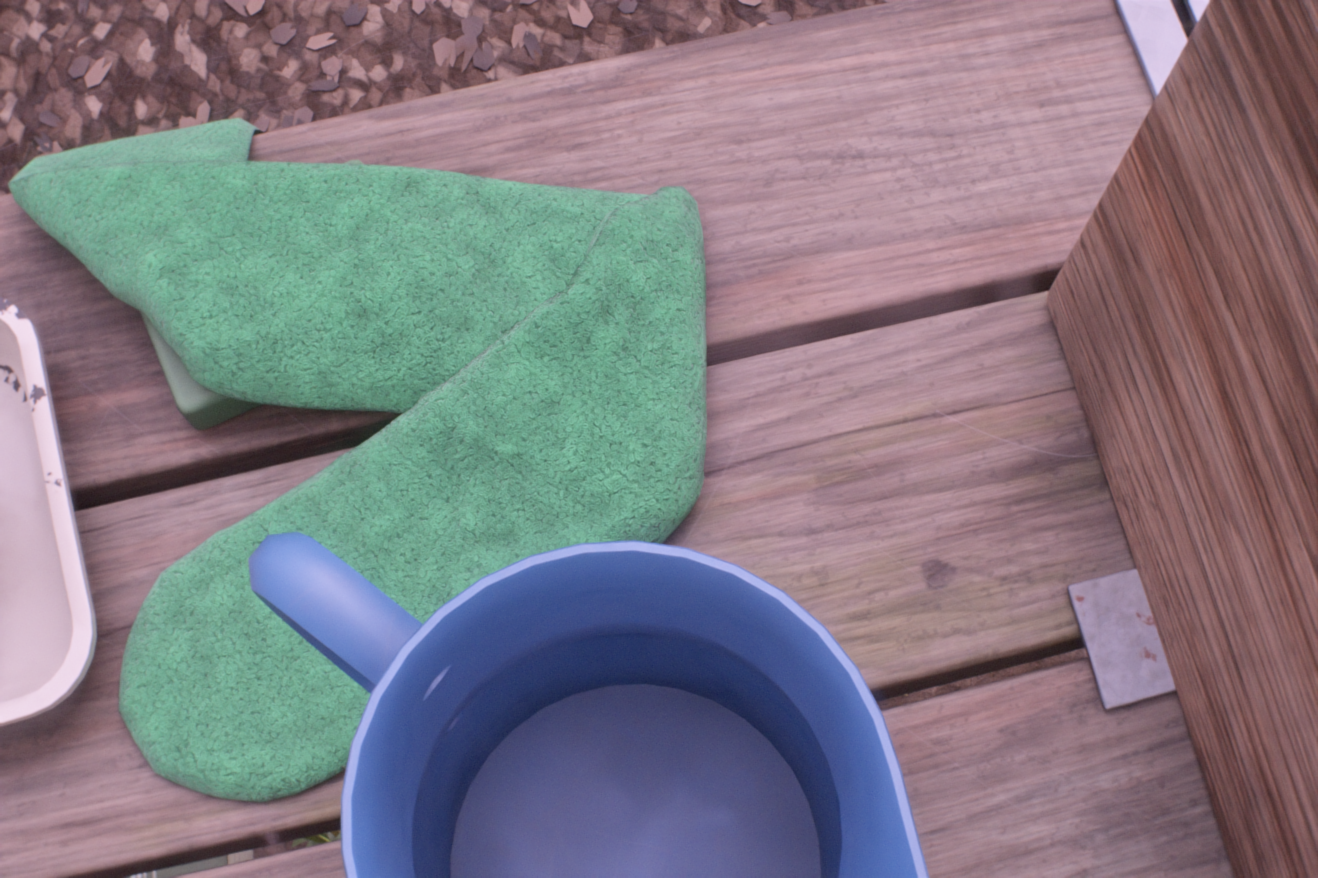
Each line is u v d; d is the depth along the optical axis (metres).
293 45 1.458
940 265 0.515
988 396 0.500
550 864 0.448
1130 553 0.484
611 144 0.528
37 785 0.459
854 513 0.488
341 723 0.458
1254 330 0.364
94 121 1.431
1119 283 0.441
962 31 0.543
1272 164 0.336
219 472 0.505
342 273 0.478
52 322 0.506
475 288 0.487
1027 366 0.504
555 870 0.447
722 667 0.433
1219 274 0.376
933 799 0.460
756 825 0.452
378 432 0.486
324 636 0.314
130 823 0.456
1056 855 0.455
